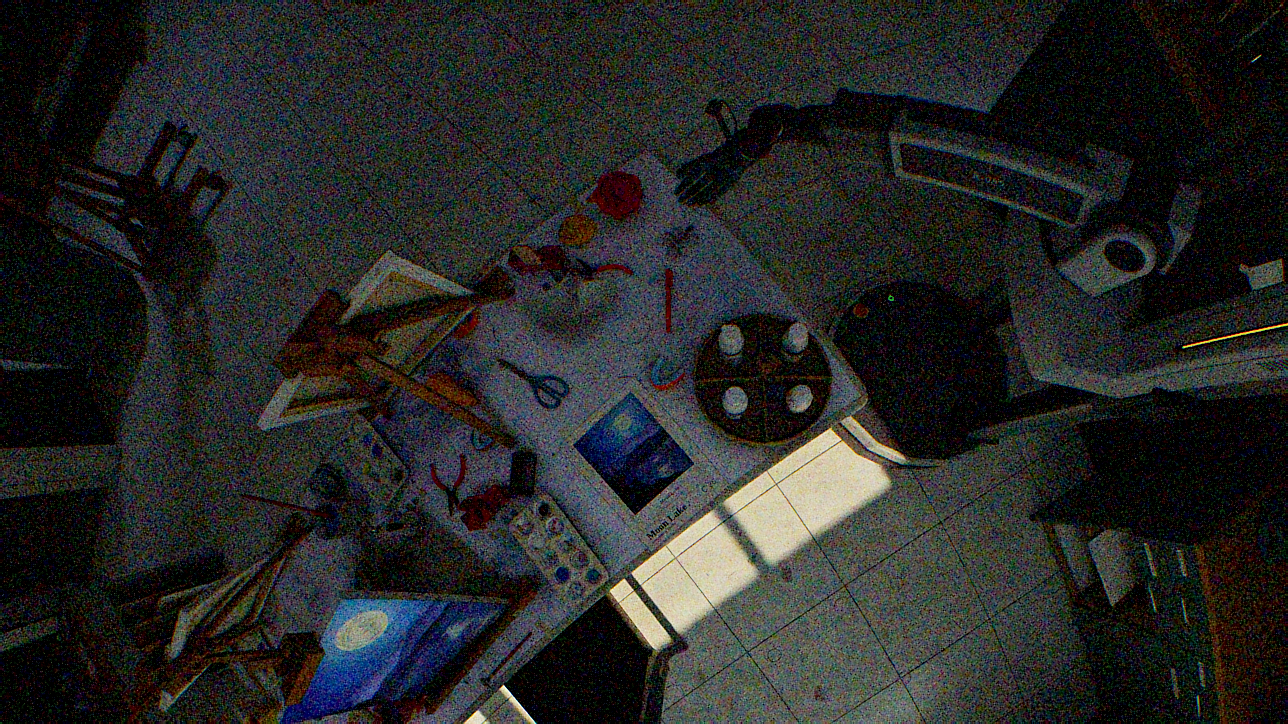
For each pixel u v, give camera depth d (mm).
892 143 328
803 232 1098
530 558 918
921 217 1034
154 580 1159
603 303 683
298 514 785
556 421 798
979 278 1124
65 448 826
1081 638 1705
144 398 1068
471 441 790
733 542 1596
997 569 1604
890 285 1001
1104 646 1477
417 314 474
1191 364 335
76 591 757
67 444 841
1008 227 422
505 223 1043
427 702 988
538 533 887
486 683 1035
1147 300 390
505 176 943
